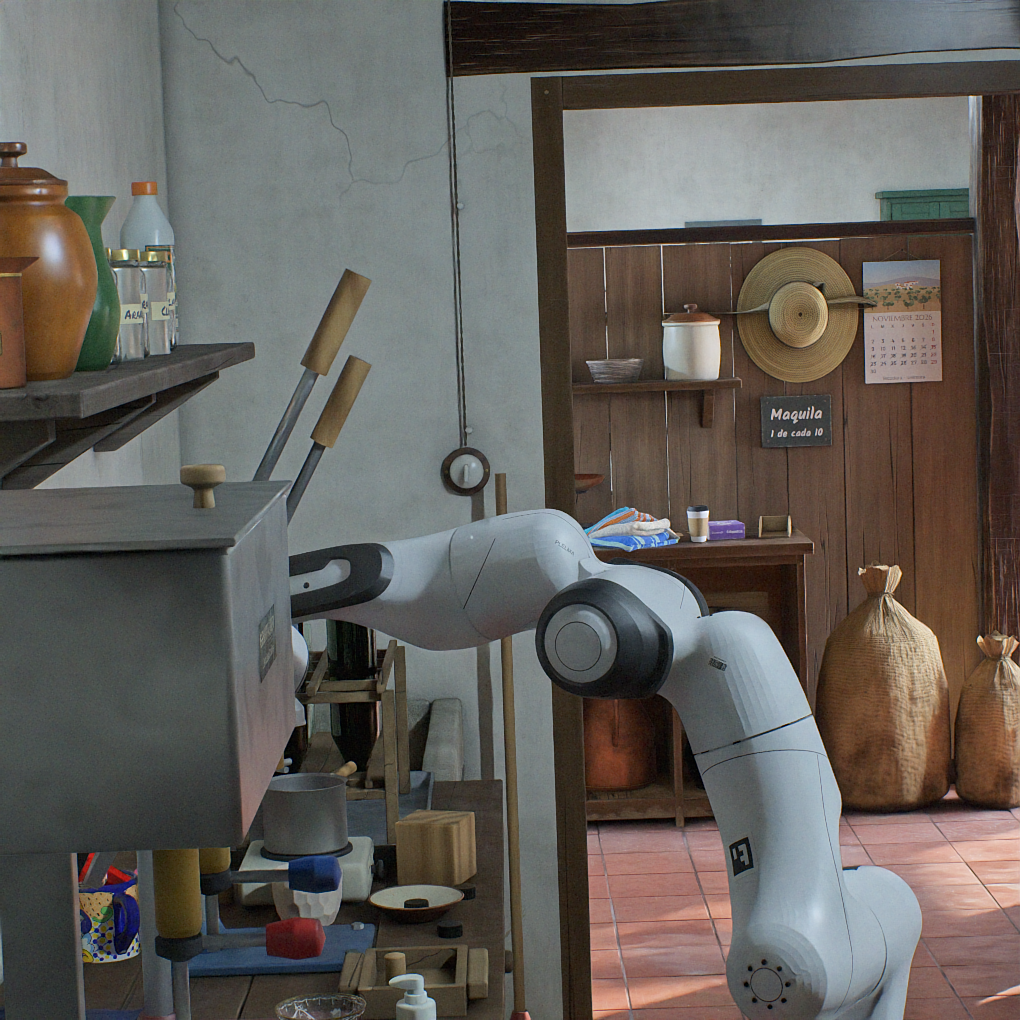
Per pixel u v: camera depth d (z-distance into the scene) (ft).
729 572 25.503
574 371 25.495
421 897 10.500
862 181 43.833
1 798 5.078
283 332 15.565
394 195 15.486
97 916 9.805
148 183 12.178
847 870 7.156
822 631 25.701
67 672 5.053
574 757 15.835
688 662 6.979
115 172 13.346
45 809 5.081
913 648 24.440
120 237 12.195
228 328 15.559
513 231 15.505
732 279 25.365
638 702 24.823
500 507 15.339
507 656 15.430
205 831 5.088
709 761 6.974
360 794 11.400
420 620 7.303
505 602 7.215
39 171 8.332
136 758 5.072
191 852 5.461
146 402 9.965
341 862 10.571
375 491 15.661
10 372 7.693
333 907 10.248
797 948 6.653
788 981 6.640
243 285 15.535
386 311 15.556
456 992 8.938
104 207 9.141
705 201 43.849
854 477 25.536
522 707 15.799
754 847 6.881
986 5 15.379
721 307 25.395
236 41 15.388
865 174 43.822
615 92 15.428
